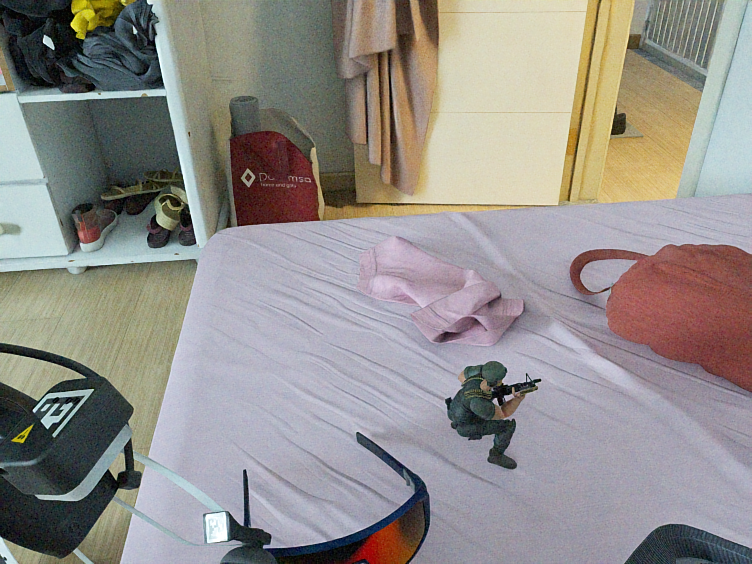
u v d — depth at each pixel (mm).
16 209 1783
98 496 368
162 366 1577
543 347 738
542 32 1917
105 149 2193
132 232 1990
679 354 688
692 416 636
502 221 986
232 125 1935
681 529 483
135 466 1319
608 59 2002
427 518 527
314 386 688
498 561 517
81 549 1163
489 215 1003
